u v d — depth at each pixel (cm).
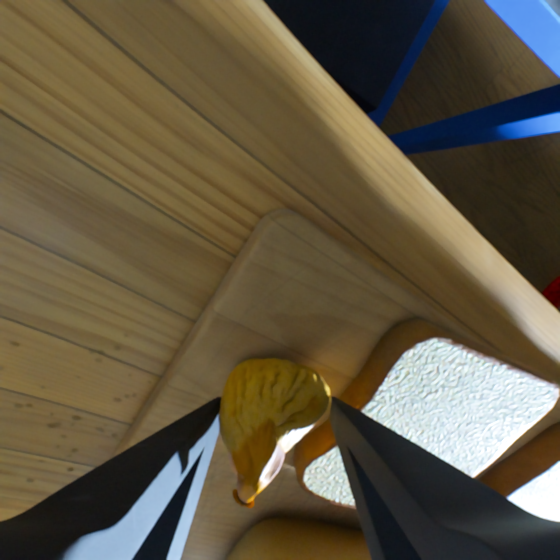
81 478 5.6
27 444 14.1
